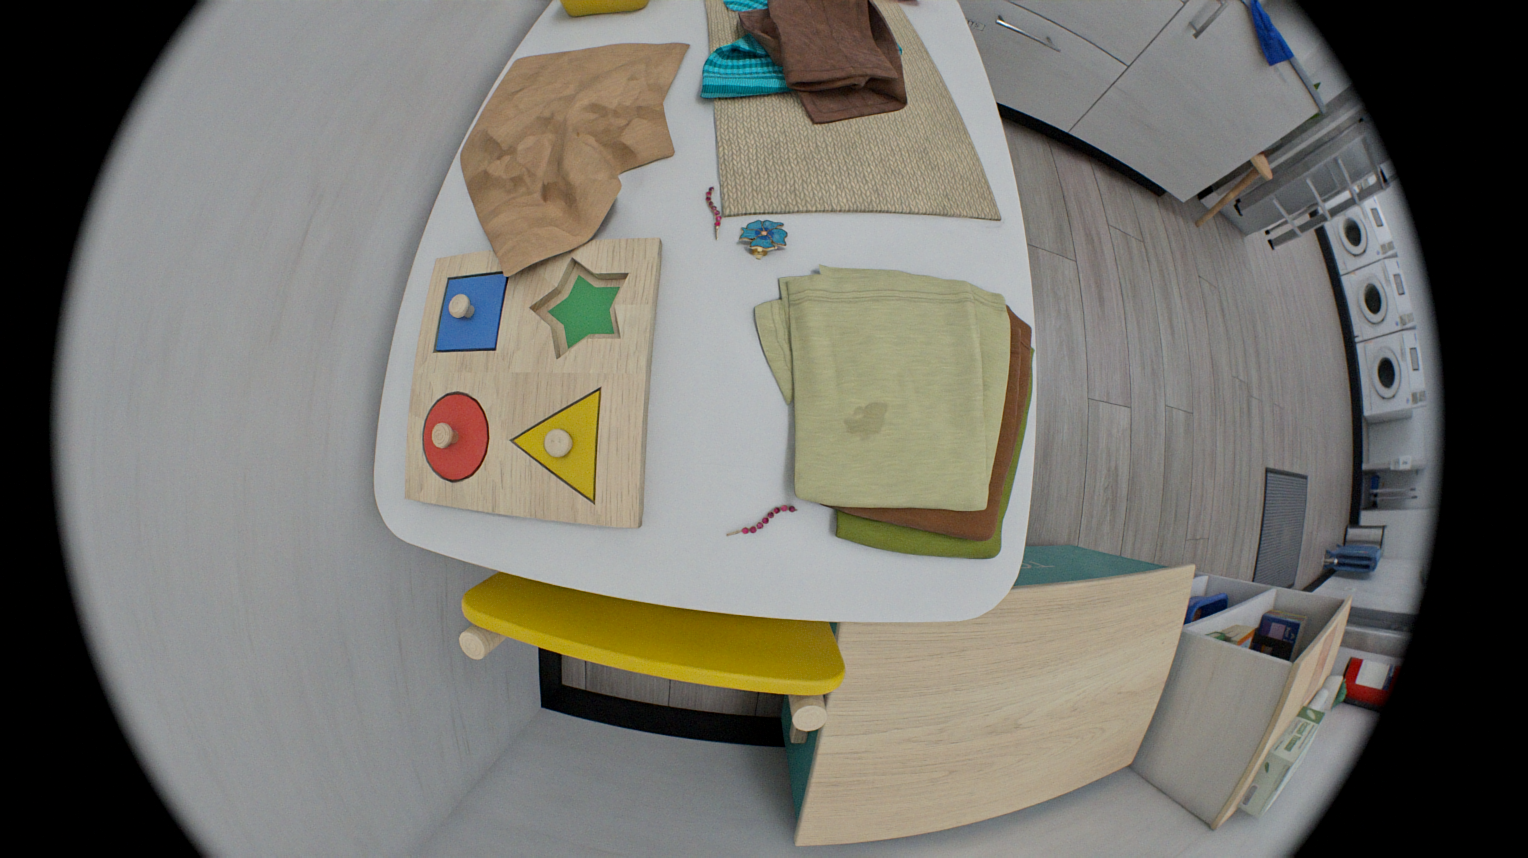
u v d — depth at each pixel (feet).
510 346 0.916
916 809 1.262
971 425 0.836
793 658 0.928
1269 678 0.613
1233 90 0.906
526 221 0.922
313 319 0.685
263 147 0.340
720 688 2.529
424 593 1.226
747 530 0.929
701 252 0.991
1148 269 2.829
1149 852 0.561
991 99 1.058
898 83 0.949
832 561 0.936
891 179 1.000
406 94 0.727
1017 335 0.893
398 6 0.481
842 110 1.006
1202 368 2.759
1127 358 2.745
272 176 0.408
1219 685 0.944
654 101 0.858
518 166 0.952
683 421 0.958
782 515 0.943
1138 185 2.924
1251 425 2.723
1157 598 1.338
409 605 1.130
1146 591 1.342
